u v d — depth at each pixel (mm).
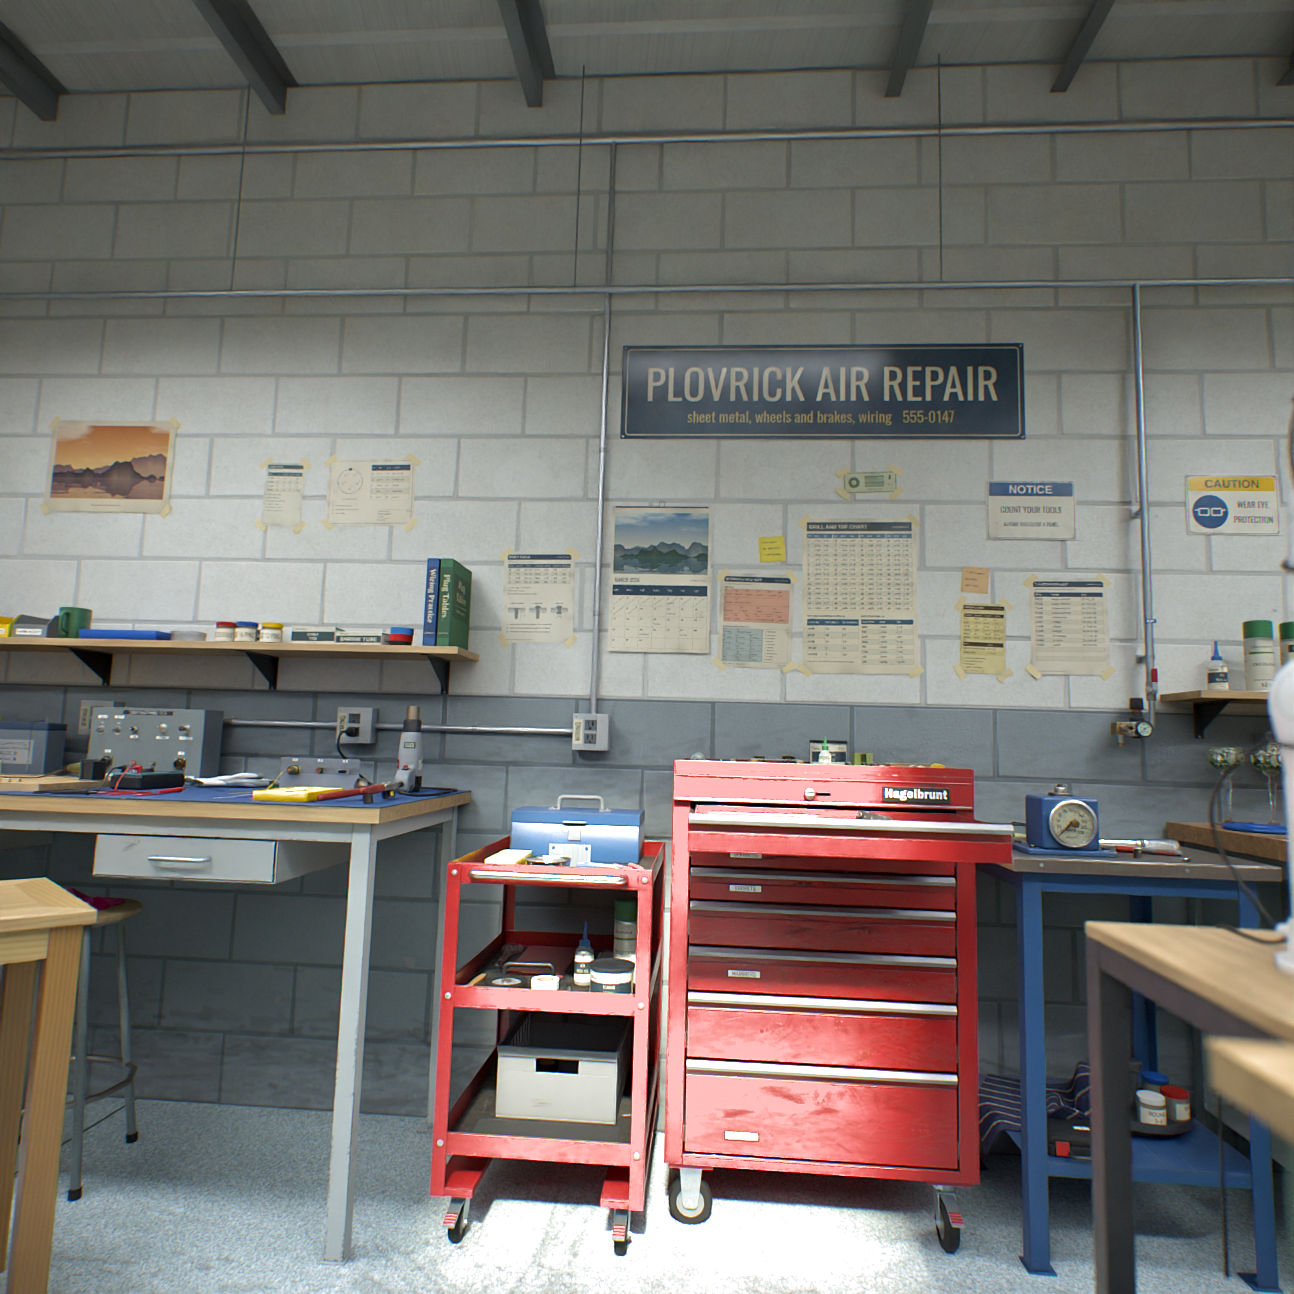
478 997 1830
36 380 2762
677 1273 1731
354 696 2563
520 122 2739
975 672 2433
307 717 2566
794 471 2542
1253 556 2414
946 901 1900
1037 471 2487
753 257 2628
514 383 2640
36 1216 1434
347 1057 1774
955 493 2499
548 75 2732
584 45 2616
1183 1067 2277
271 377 2702
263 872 1843
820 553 2505
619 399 2607
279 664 2591
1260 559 2412
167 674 2613
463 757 2517
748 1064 1884
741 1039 1899
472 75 2747
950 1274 1754
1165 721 2382
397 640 2392
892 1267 1772
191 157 2813
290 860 1909
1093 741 2389
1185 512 2443
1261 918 2304
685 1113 1890
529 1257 1770
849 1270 1757
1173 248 2535
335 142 2755
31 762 2456
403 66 2718
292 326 2717
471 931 2456
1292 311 2486
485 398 2641
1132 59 2638
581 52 2642
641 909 1823
